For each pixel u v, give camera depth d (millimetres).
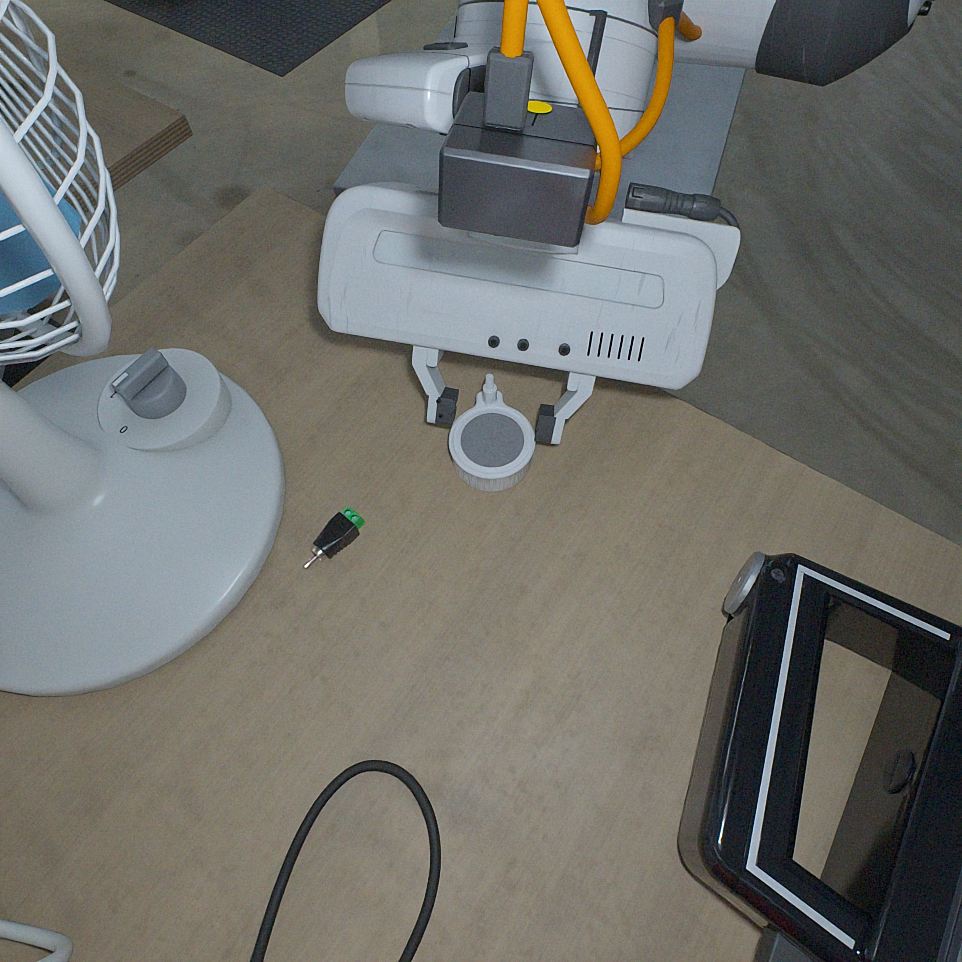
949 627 269
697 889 272
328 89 2043
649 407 387
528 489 362
